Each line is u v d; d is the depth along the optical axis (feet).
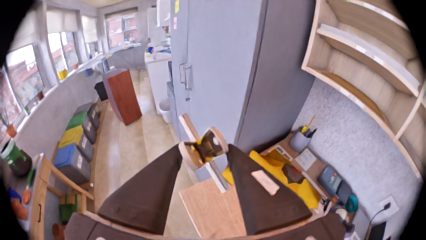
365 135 0.848
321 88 1.352
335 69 1.031
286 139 1.892
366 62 0.516
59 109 2.996
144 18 9.406
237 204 1.153
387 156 0.516
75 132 3.209
